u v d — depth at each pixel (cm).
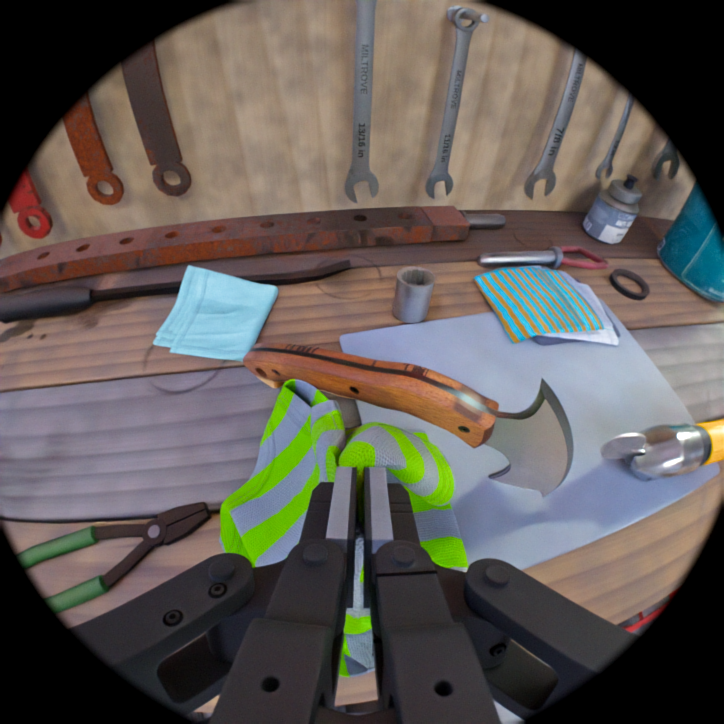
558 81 37.9
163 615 5.2
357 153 40.2
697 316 42.2
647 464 24.4
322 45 32.9
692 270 43.9
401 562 6.6
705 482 27.5
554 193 52.4
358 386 24.6
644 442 23.2
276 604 5.7
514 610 5.5
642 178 50.8
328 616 5.5
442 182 48.9
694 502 26.8
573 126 43.2
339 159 44.2
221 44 31.0
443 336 37.0
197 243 41.0
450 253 46.6
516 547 24.7
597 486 27.6
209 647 6.3
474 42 33.9
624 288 43.1
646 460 24.5
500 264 44.1
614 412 32.0
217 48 31.2
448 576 7.0
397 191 49.2
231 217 48.5
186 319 37.0
